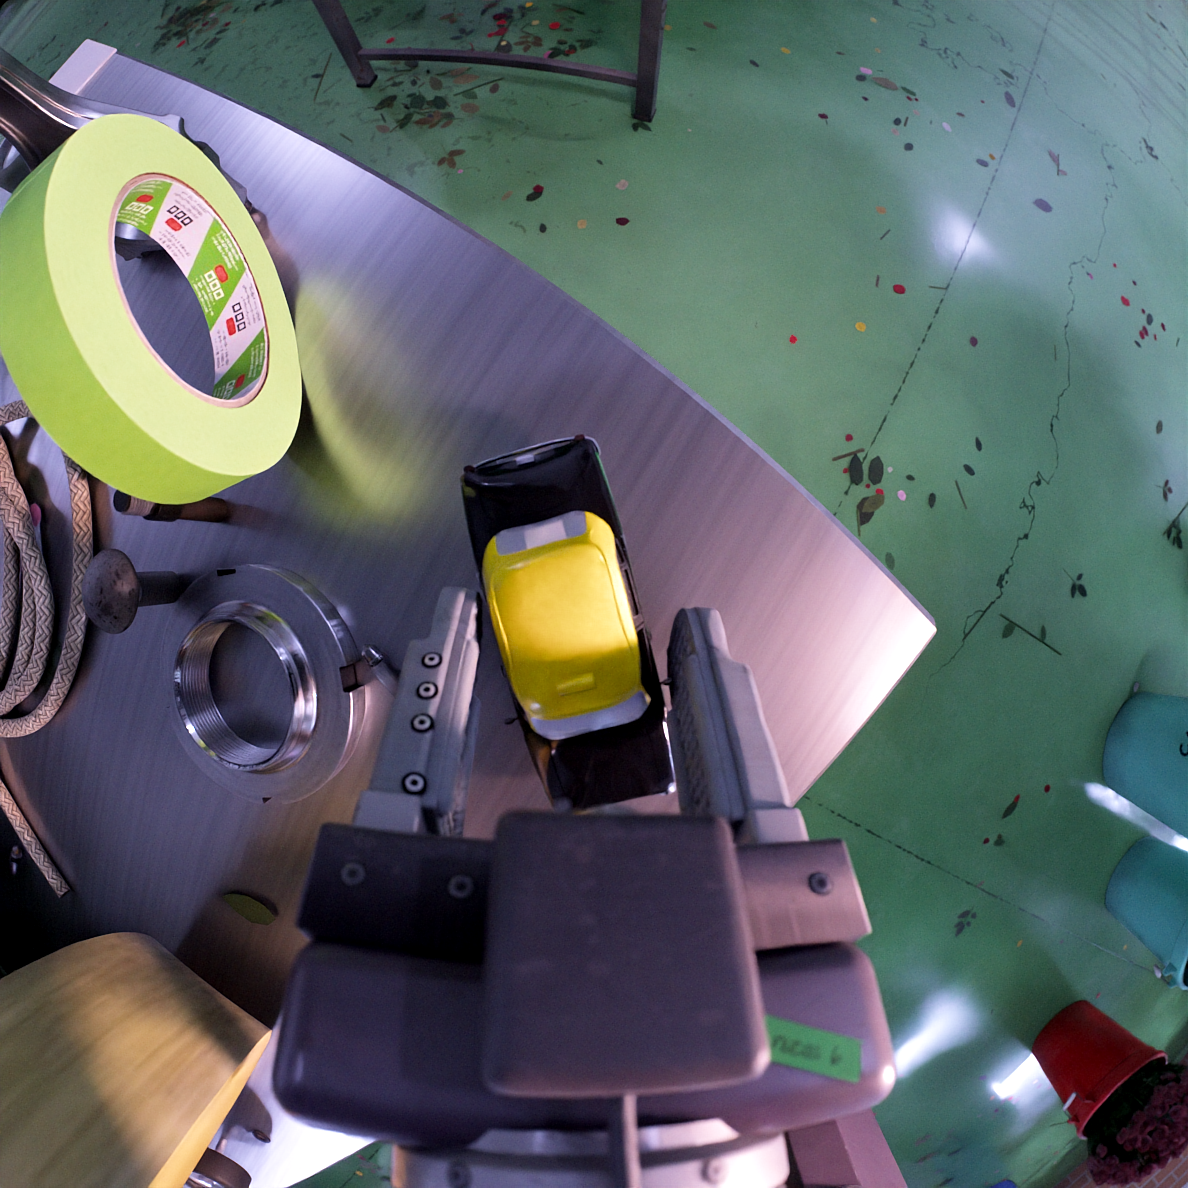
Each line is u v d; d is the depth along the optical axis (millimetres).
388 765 102
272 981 201
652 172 970
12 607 181
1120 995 1142
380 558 186
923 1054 1136
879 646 188
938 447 1013
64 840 198
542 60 832
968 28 899
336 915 69
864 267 984
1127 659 1046
